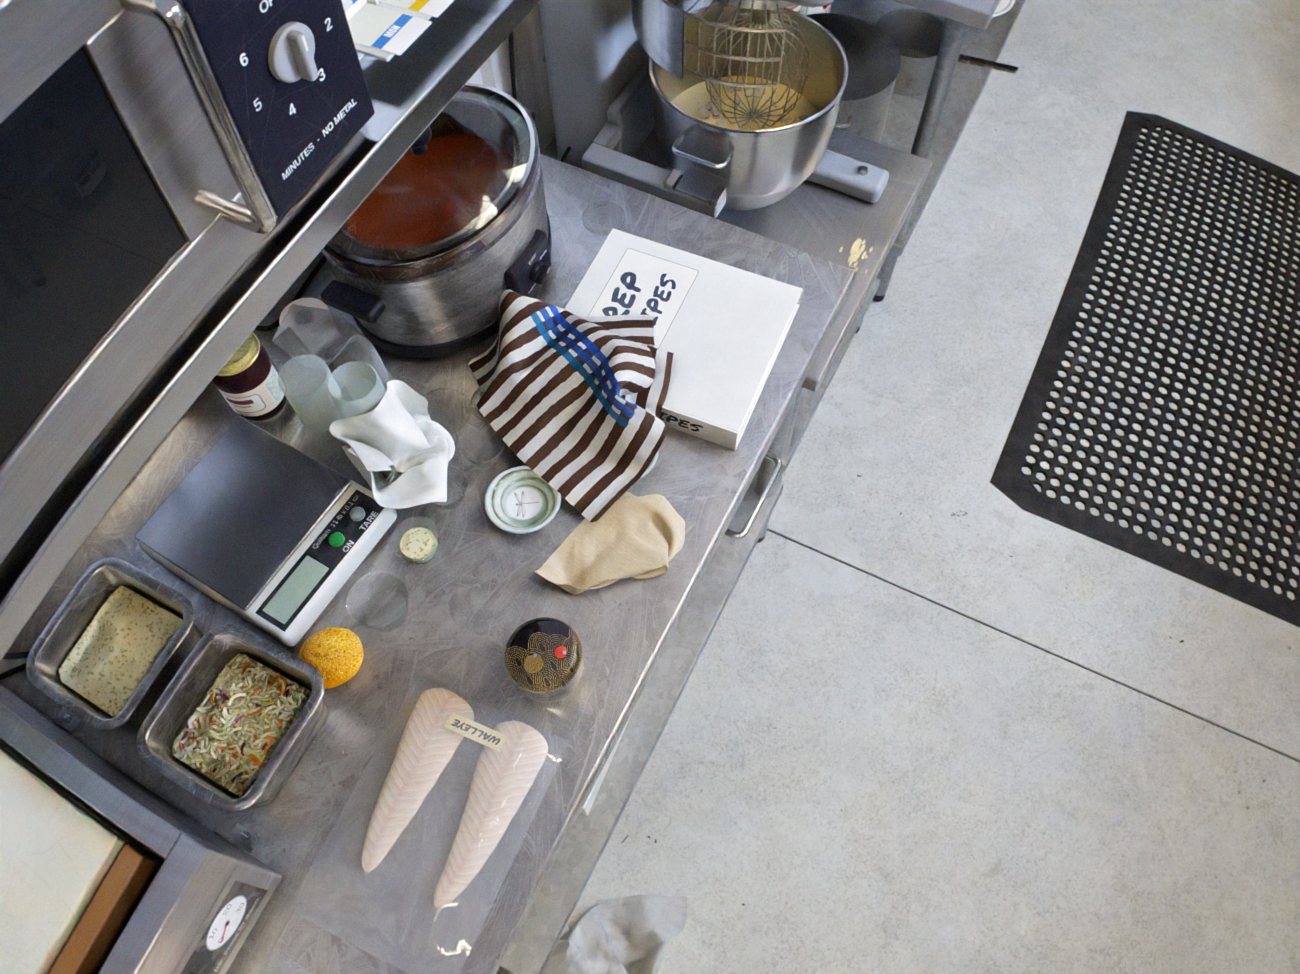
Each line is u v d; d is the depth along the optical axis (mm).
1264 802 1964
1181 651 2122
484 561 1224
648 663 1165
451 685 1151
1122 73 2998
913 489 2304
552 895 1665
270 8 654
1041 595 2182
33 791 894
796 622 2149
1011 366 2468
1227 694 2076
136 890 870
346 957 1012
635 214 1492
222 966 966
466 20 903
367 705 1139
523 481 1266
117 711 1072
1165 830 1943
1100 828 1948
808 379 1781
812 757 2014
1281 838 1927
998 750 2022
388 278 1198
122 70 557
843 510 2277
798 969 1828
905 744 2027
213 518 1181
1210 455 2343
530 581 1212
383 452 1227
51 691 1038
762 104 1822
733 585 1933
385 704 1140
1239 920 1852
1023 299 2567
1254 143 2873
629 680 1155
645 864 1915
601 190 1515
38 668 1056
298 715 1034
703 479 1280
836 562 2216
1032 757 2016
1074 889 1893
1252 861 1907
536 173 1279
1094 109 2913
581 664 1090
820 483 2310
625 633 1182
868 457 2344
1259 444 2357
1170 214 2718
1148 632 2143
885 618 2155
